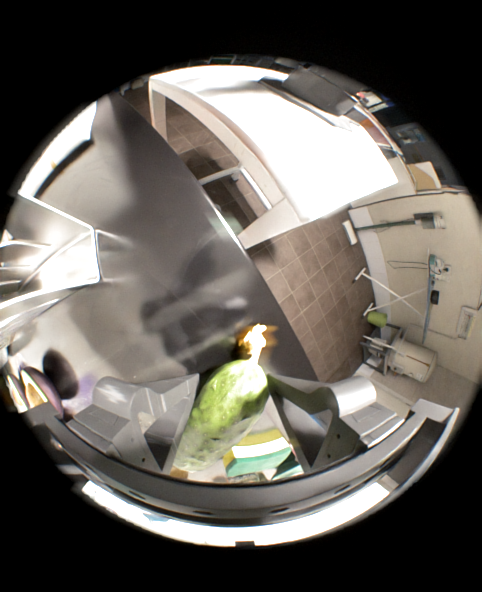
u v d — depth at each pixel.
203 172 0.815
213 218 0.094
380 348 1.461
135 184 0.071
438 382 0.584
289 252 1.109
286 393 0.074
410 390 0.915
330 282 1.286
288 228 0.150
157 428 0.054
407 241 0.815
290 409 0.074
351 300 1.432
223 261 0.101
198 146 0.743
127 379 0.092
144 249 0.084
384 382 1.323
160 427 0.055
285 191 0.115
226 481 0.169
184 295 0.098
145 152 0.065
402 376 1.159
